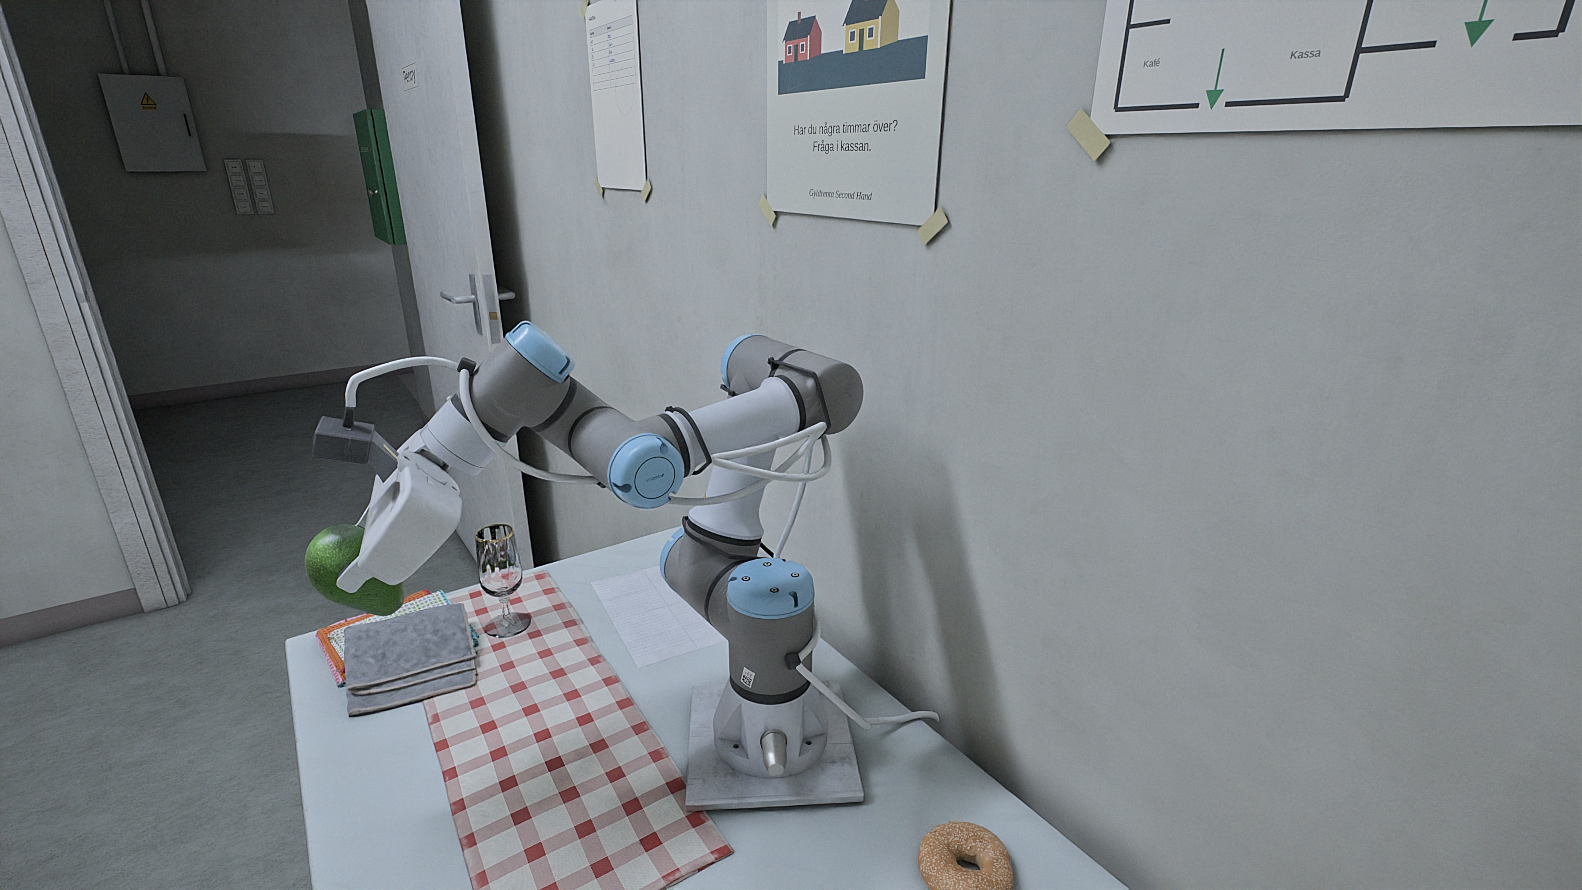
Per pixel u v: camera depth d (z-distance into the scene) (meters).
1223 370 0.538
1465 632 0.451
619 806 0.755
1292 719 0.548
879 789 0.781
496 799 0.761
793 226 0.928
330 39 4.192
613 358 1.521
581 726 0.861
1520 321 0.403
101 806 1.632
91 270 3.911
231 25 3.934
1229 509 0.555
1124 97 0.553
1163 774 0.649
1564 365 0.393
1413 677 0.479
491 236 2.103
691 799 0.748
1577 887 0.431
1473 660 0.451
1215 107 0.503
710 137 1.045
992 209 0.676
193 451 3.614
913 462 0.834
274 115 4.153
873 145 0.779
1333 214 0.464
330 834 0.722
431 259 2.187
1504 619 0.435
